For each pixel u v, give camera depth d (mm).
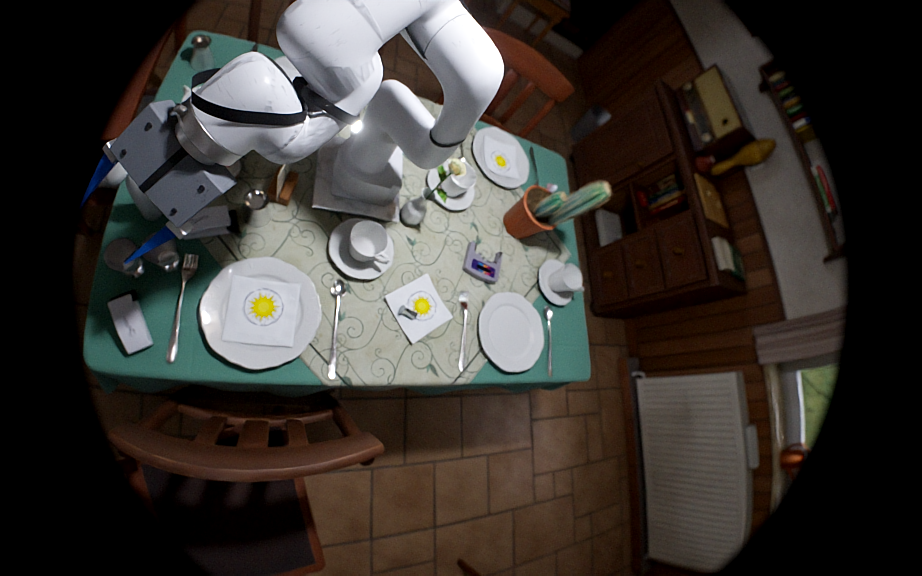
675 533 1672
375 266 746
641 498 1914
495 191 1005
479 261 881
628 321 2324
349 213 753
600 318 2232
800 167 1465
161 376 515
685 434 1748
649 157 1877
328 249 717
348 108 353
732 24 1757
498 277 926
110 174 392
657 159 1830
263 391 754
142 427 425
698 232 1610
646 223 1952
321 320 673
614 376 2159
